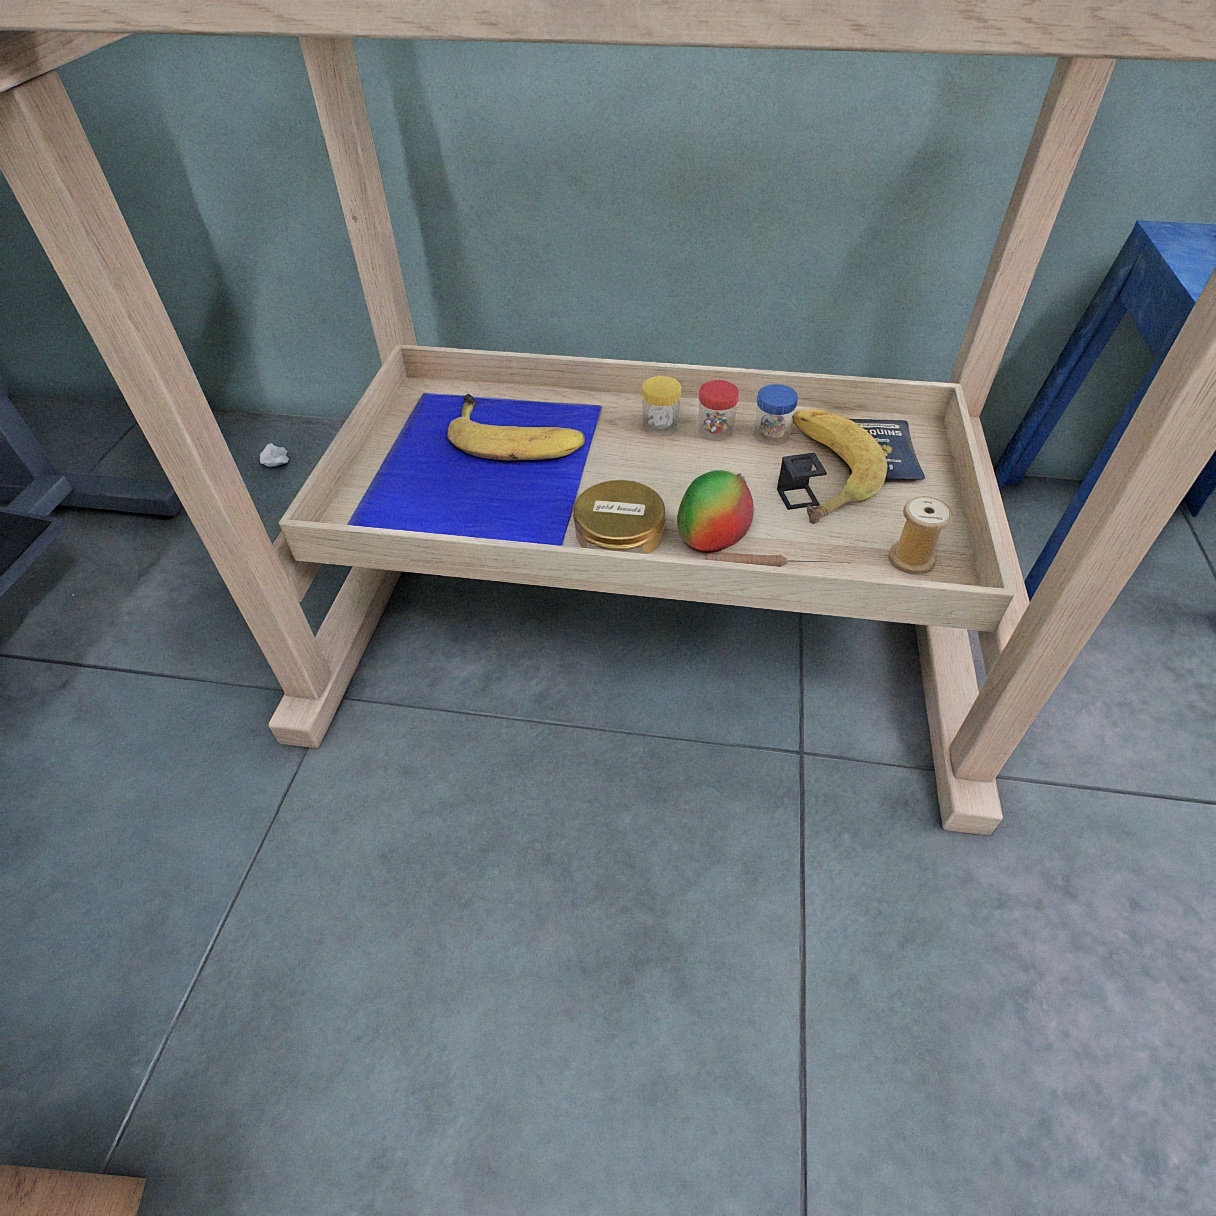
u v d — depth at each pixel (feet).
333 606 3.265
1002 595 2.241
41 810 2.795
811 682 3.140
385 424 3.068
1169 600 3.417
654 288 3.583
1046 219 2.647
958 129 2.952
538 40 1.259
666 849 2.673
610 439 2.986
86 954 2.458
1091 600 2.012
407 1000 2.359
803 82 2.917
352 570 3.406
